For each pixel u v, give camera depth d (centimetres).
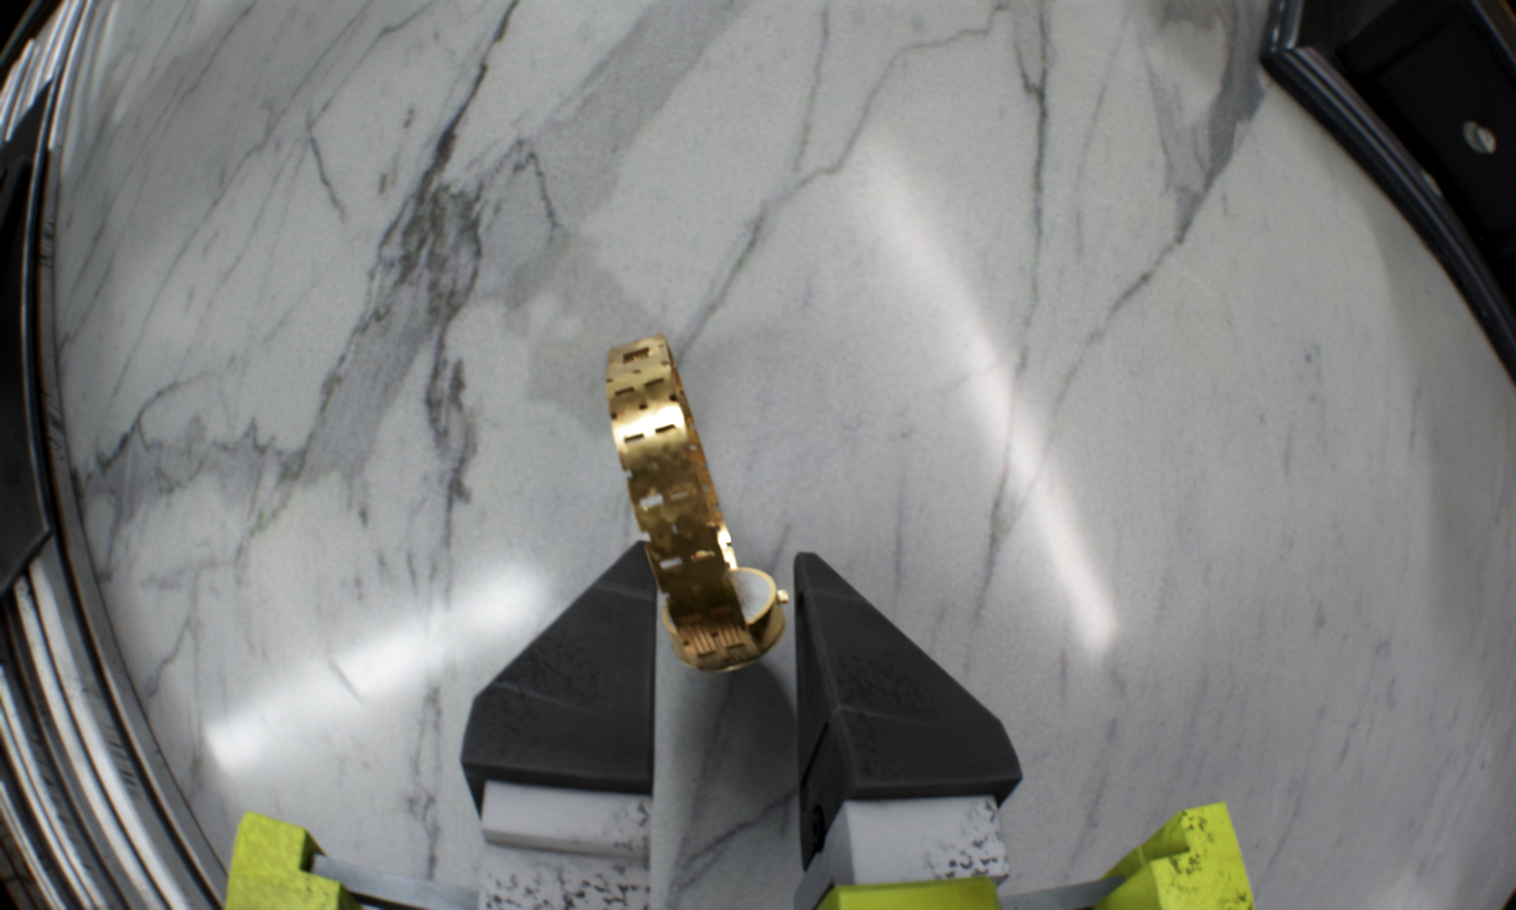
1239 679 18.0
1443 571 18.4
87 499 17.2
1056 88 18.7
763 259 18.1
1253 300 18.5
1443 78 13.1
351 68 18.1
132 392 17.4
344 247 17.8
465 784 17.3
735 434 17.9
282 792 17.0
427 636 17.4
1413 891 17.8
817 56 18.5
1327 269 18.7
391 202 17.9
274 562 17.4
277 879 8.8
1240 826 17.8
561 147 18.1
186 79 18.0
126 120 17.8
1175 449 18.2
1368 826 17.9
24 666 15.6
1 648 14.3
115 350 17.4
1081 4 18.9
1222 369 18.4
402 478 17.6
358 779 17.2
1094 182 18.5
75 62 17.3
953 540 17.9
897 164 18.4
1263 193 18.8
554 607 17.6
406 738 17.3
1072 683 17.9
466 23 18.3
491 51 18.2
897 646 13.3
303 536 17.5
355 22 18.2
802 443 17.9
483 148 18.1
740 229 18.2
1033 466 18.1
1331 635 18.2
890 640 13.4
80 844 14.1
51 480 15.9
